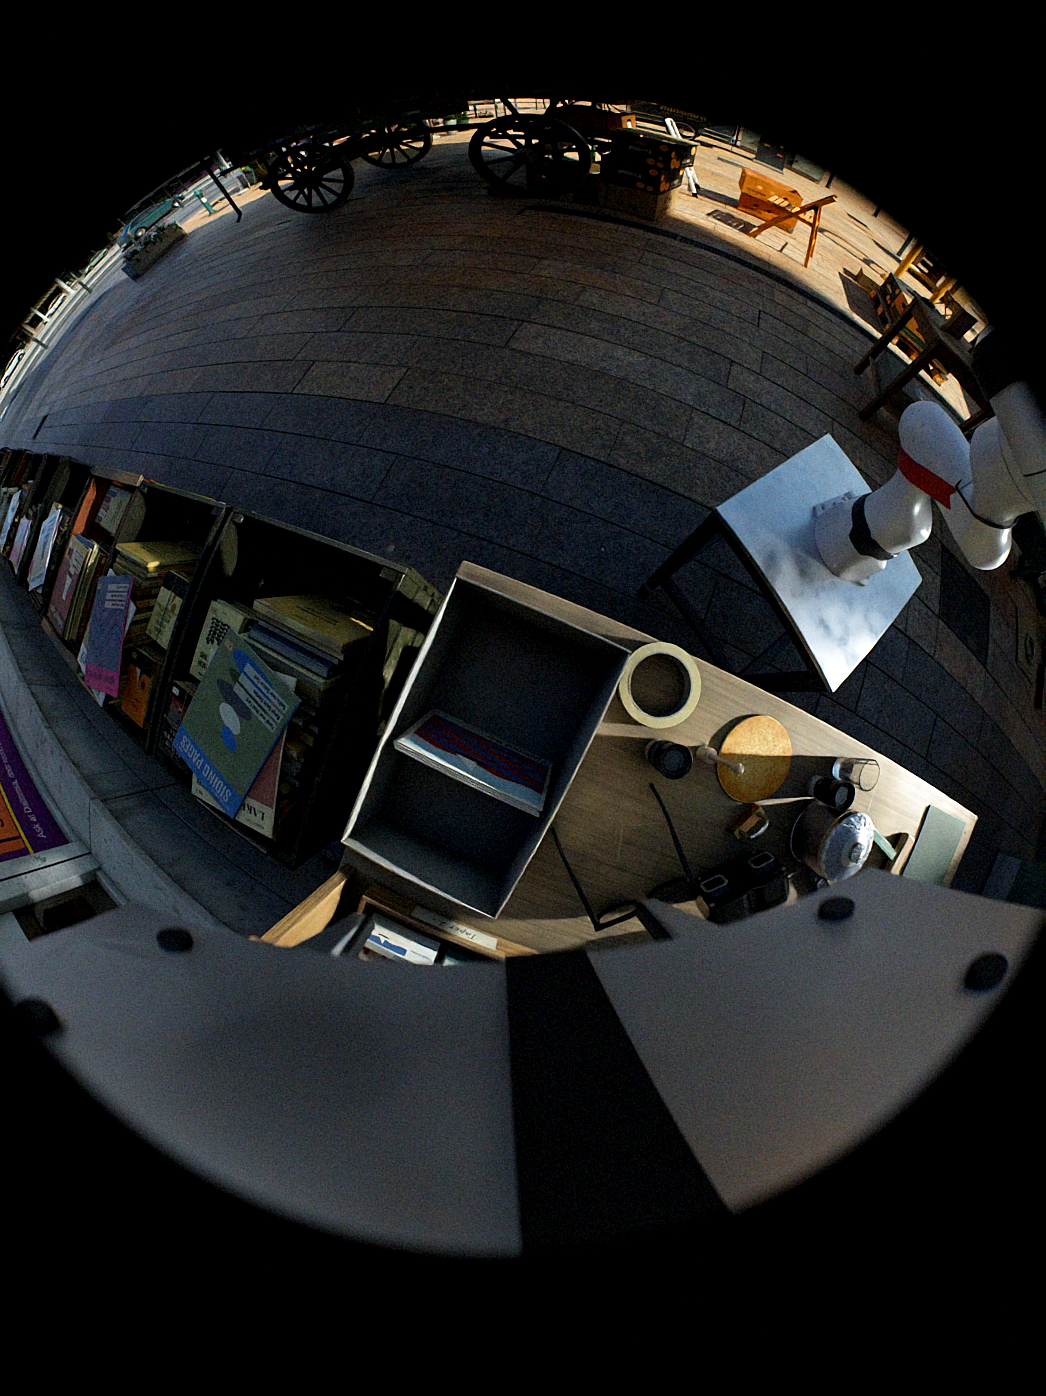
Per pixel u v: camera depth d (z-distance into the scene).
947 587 1.103
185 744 0.595
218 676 0.591
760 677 0.857
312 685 0.604
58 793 0.759
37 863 0.498
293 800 0.646
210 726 0.590
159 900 0.696
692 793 0.475
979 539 0.235
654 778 0.480
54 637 0.712
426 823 0.499
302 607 0.683
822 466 0.593
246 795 0.584
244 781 0.579
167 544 0.822
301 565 0.904
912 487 0.320
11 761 0.701
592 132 0.712
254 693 0.583
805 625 0.590
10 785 0.621
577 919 0.479
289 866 0.616
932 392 1.097
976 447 0.160
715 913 0.380
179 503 0.833
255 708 0.582
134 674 0.660
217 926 0.691
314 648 0.625
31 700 0.817
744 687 0.474
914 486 0.315
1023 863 0.643
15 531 0.781
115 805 0.822
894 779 0.440
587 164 0.956
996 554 0.220
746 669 1.004
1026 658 0.960
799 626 0.591
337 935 0.079
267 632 0.629
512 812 0.490
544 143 0.824
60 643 0.705
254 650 0.619
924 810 0.426
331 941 0.075
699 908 0.437
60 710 0.957
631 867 0.477
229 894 0.842
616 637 0.492
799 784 0.460
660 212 1.242
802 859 0.419
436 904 0.496
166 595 0.688
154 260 2.000
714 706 0.477
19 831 0.533
